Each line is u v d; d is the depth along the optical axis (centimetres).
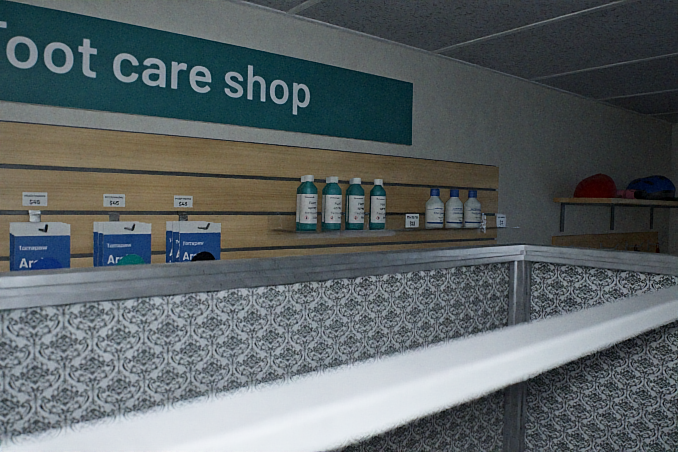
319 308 96.1
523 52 188.2
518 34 168.4
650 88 236.7
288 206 156.7
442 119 199.0
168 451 15.9
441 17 155.3
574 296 125.8
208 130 142.7
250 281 82.2
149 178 131.5
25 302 62.3
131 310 74.5
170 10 134.9
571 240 255.9
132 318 74.6
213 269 78.1
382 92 178.3
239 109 146.5
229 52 144.0
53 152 117.9
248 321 86.8
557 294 129.1
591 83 231.6
